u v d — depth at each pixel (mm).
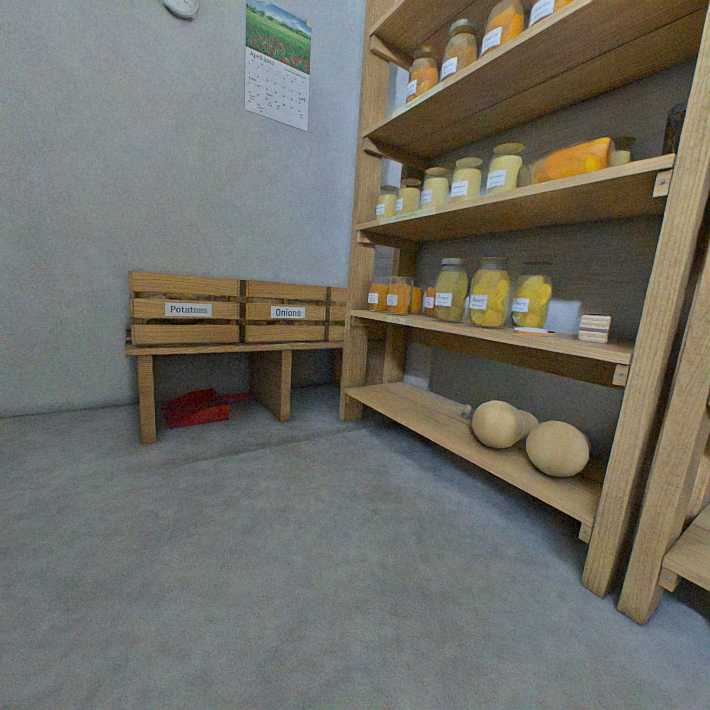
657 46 648
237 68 1327
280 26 1378
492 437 814
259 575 592
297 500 811
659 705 435
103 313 1242
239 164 1397
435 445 1169
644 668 480
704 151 463
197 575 583
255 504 784
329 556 647
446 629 519
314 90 1506
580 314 873
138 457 950
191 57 1239
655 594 548
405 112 955
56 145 1089
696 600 603
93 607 512
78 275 1182
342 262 1752
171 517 721
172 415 1256
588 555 608
